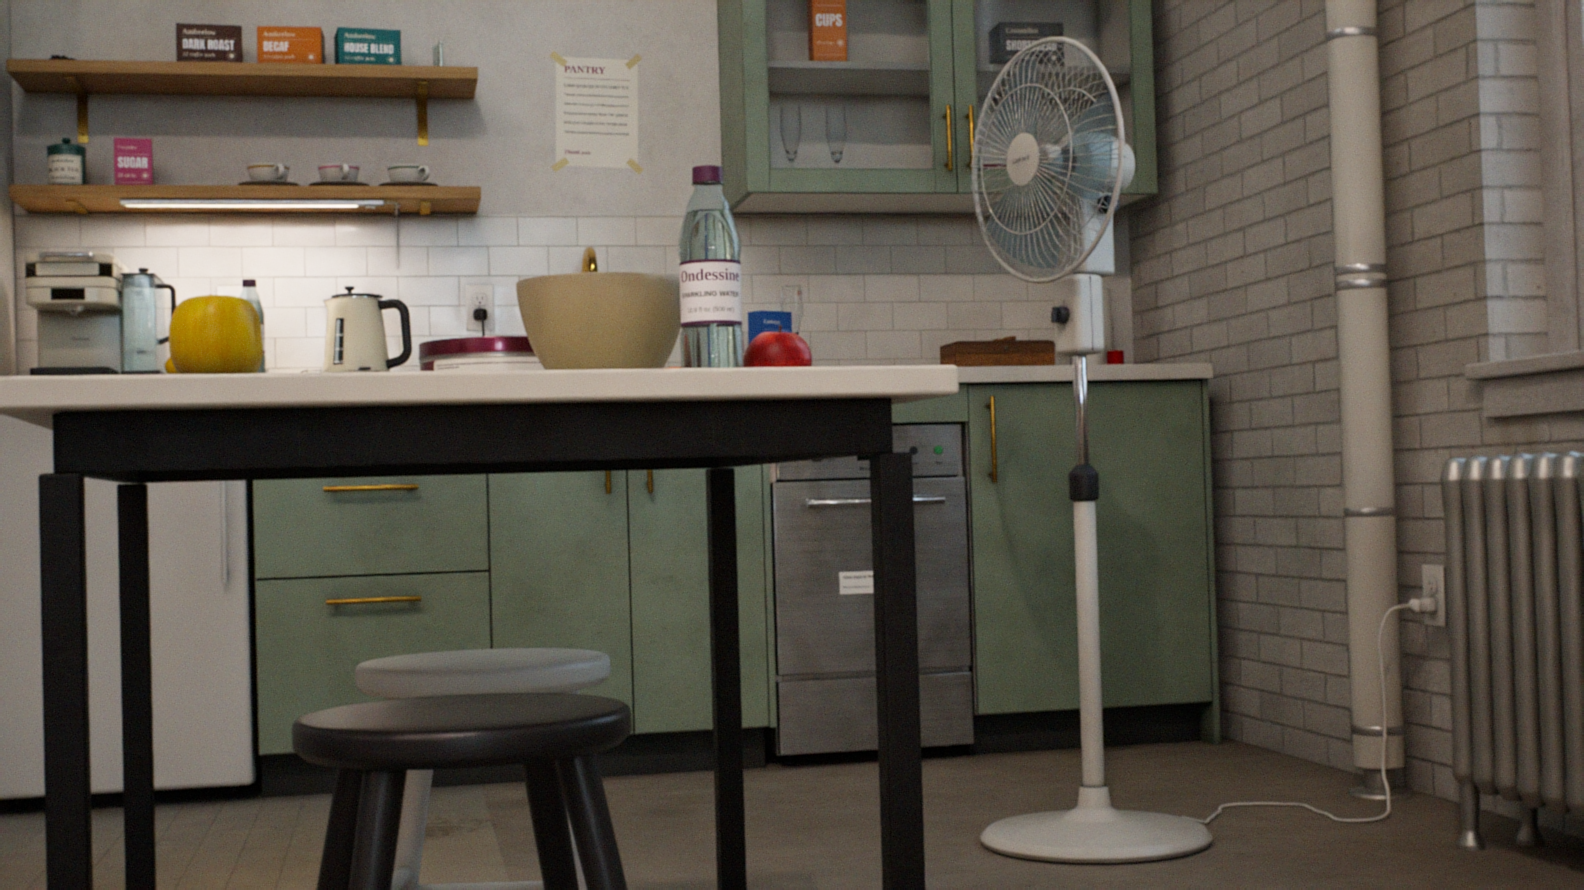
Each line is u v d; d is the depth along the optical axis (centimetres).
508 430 160.3
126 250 458.1
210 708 402.3
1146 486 448.0
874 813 368.5
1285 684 429.0
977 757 440.5
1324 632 410.4
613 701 168.9
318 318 467.0
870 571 434.2
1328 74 377.5
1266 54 430.8
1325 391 407.3
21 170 454.8
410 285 471.9
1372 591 370.0
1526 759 297.2
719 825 234.9
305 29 453.2
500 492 416.5
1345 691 401.9
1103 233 317.6
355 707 170.7
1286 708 428.8
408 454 158.1
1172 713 456.0
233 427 154.5
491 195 478.0
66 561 150.1
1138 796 379.2
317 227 467.6
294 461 155.6
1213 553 451.0
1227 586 457.8
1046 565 442.2
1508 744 303.1
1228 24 449.8
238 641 403.9
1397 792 369.3
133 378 148.6
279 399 151.4
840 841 340.1
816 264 493.8
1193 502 450.3
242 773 403.2
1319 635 412.6
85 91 455.6
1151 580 447.5
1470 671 315.7
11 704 394.1
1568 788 285.7
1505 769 303.1
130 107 460.4
